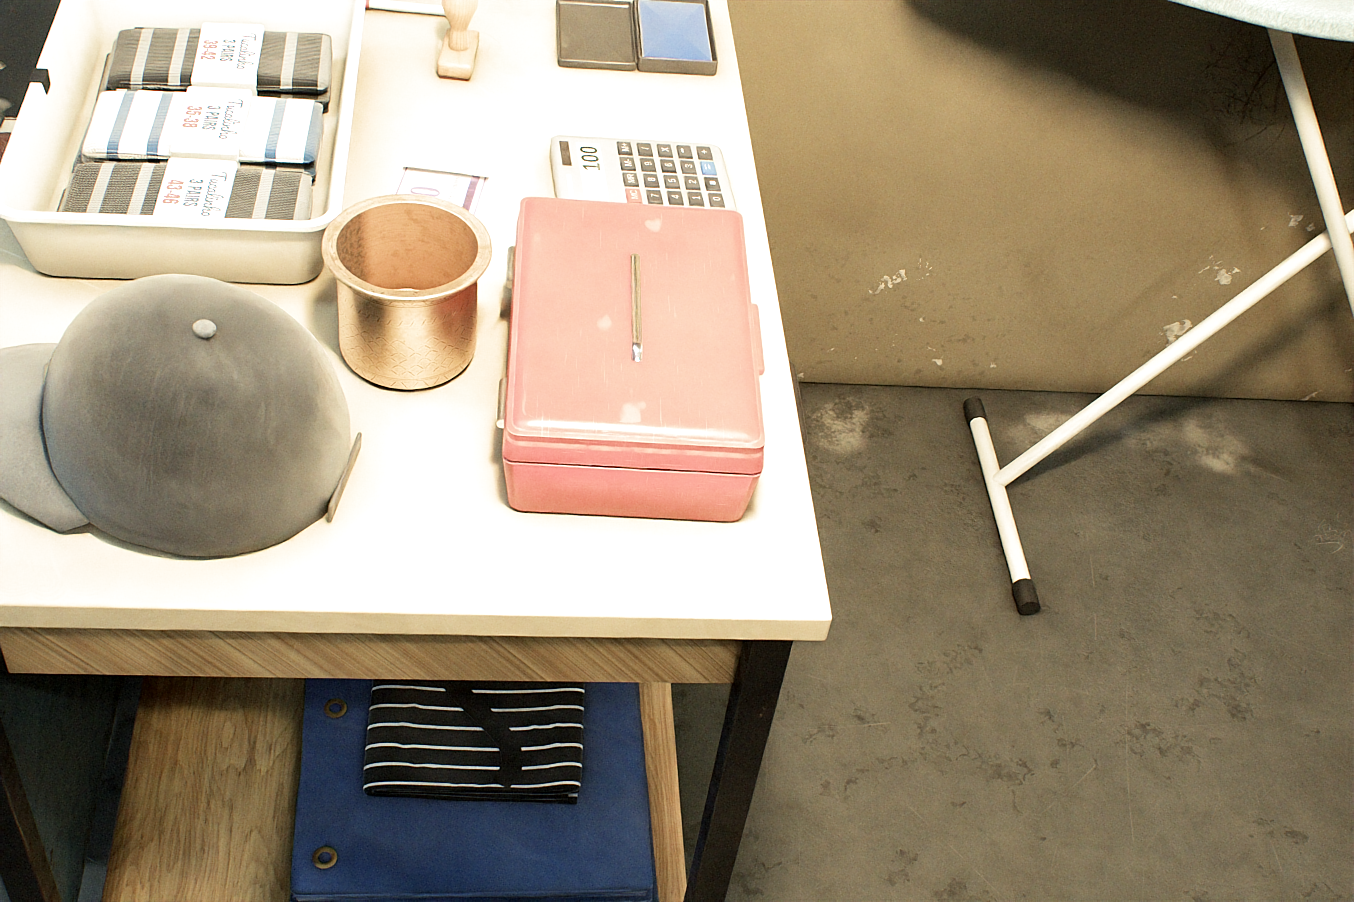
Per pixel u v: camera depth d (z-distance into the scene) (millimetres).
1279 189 2150
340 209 1150
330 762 1485
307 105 1295
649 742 1619
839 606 2058
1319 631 2121
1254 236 2206
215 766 1542
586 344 1059
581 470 1025
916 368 2342
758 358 1096
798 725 1922
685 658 1113
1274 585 2171
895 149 2062
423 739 1499
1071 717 1976
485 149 1338
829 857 1800
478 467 1085
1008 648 2041
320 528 1032
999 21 1936
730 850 1255
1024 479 2259
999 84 2001
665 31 1474
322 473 1009
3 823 1161
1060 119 2045
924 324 2281
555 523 1057
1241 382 2409
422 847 1434
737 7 1899
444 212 1125
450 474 1077
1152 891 1815
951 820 1852
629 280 1110
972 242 2180
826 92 1993
